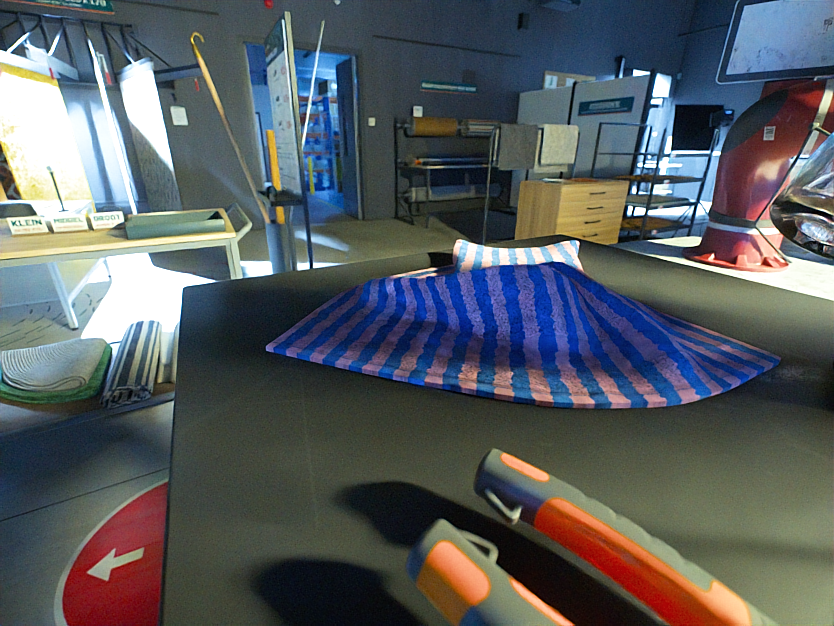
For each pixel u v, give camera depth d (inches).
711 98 325.38
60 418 58.25
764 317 13.93
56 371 65.08
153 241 55.26
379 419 8.66
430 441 8.03
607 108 217.18
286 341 11.74
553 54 274.16
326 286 16.79
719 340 11.87
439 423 8.55
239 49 187.39
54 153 149.69
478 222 245.02
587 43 285.07
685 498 6.75
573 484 7.02
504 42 253.03
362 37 211.67
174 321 106.22
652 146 359.68
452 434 8.22
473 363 10.54
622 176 154.95
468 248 20.62
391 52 221.49
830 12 28.89
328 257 167.31
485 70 253.23
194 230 58.61
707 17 318.30
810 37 29.85
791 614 5.08
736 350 11.29
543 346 10.82
